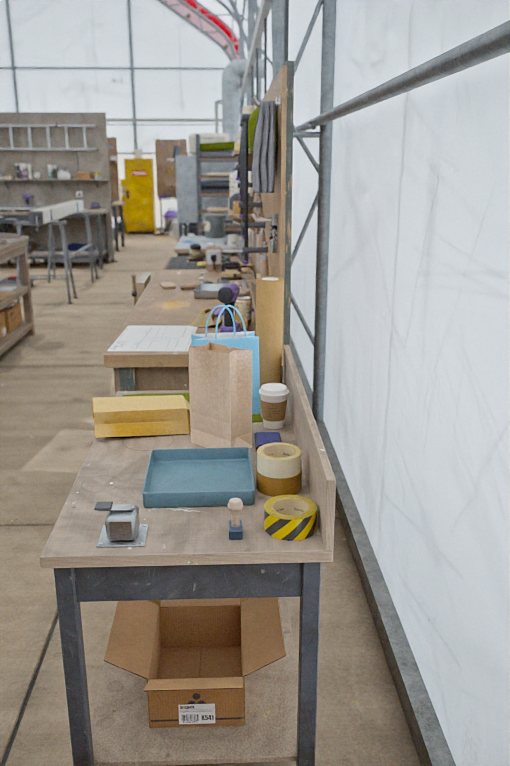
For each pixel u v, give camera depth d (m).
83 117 10.762
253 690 1.870
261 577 1.488
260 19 4.410
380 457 2.652
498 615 1.505
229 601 1.999
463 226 1.695
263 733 1.729
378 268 2.648
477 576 1.629
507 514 1.453
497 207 1.484
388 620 2.341
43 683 2.201
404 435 2.288
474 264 1.622
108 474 1.793
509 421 1.431
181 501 1.613
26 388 5.073
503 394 1.461
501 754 1.496
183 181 8.426
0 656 2.321
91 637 2.413
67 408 4.660
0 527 3.141
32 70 15.493
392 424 2.452
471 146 1.637
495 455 1.509
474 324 1.627
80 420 4.443
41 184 11.037
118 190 15.996
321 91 3.620
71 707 1.559
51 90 15.632
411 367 2.197
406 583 2.286
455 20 1.733
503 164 1.449
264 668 1.952
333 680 2.212
